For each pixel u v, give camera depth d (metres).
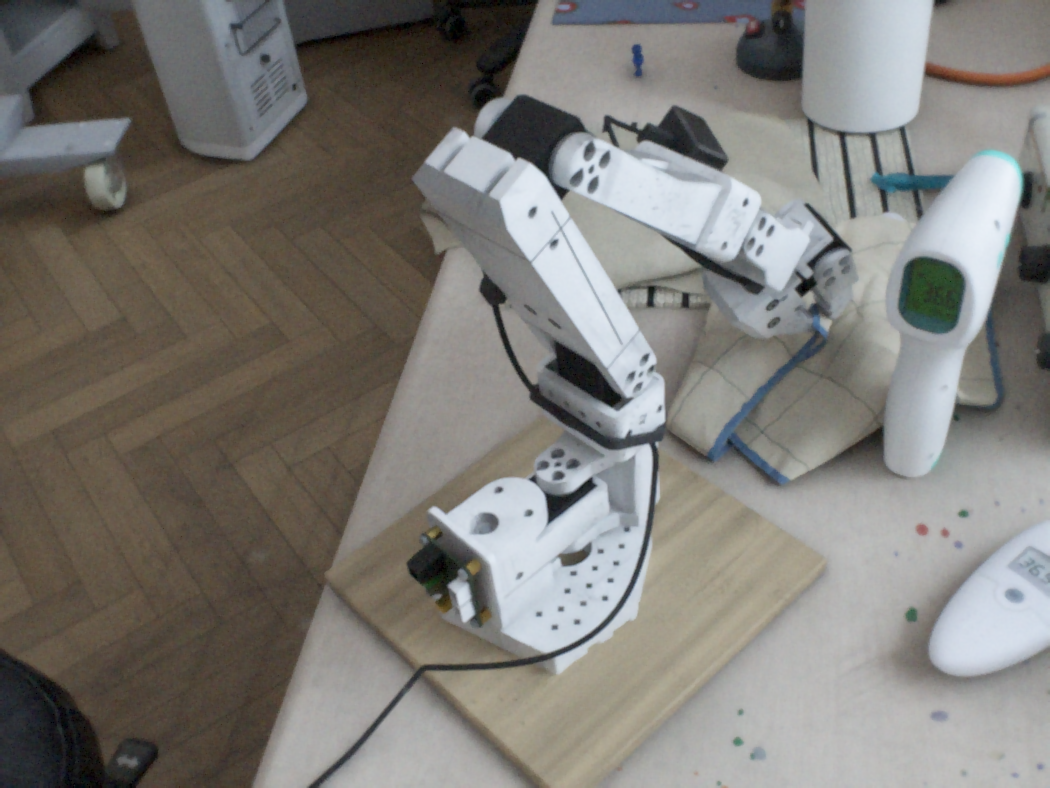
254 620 1.617
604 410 0.509
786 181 0.819
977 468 0.620
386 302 2.106
